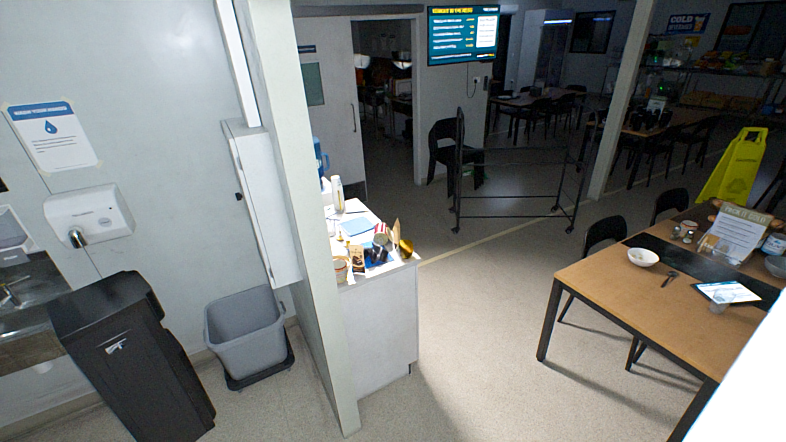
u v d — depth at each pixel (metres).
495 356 2.348
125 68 1.573
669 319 1.618
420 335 2.535
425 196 4.594
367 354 1.970
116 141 1.668
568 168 5.238
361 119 8.604
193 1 1.589
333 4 3.422
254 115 1.298
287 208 1.360
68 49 1.460
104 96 1.578
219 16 1.159
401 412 2.035
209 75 1.737
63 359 1.967
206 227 2.043
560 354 2.339
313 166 1.159
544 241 3.540
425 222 3.987
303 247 1.272
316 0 3.336
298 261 1.522
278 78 0.995
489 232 3.738
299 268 1.540
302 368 2.330
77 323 1.389
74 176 1.647
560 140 6.463
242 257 2.232
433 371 2.266
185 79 1.696
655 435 1.863
